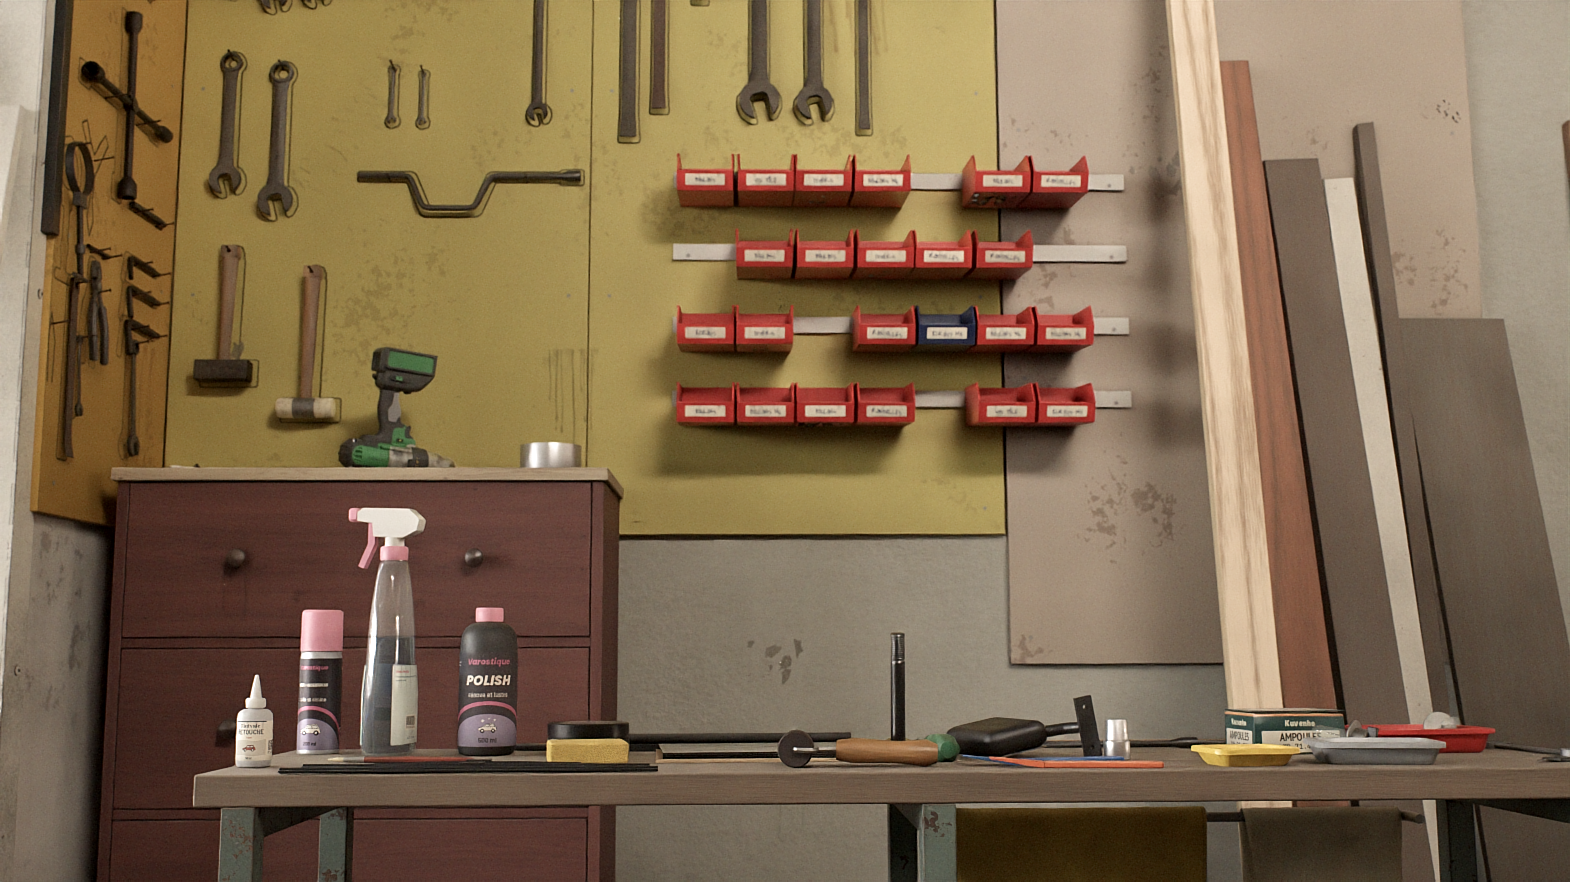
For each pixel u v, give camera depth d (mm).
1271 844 2079
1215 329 2754
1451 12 3146
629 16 3080
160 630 2585
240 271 3006
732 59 3091
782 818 2915
